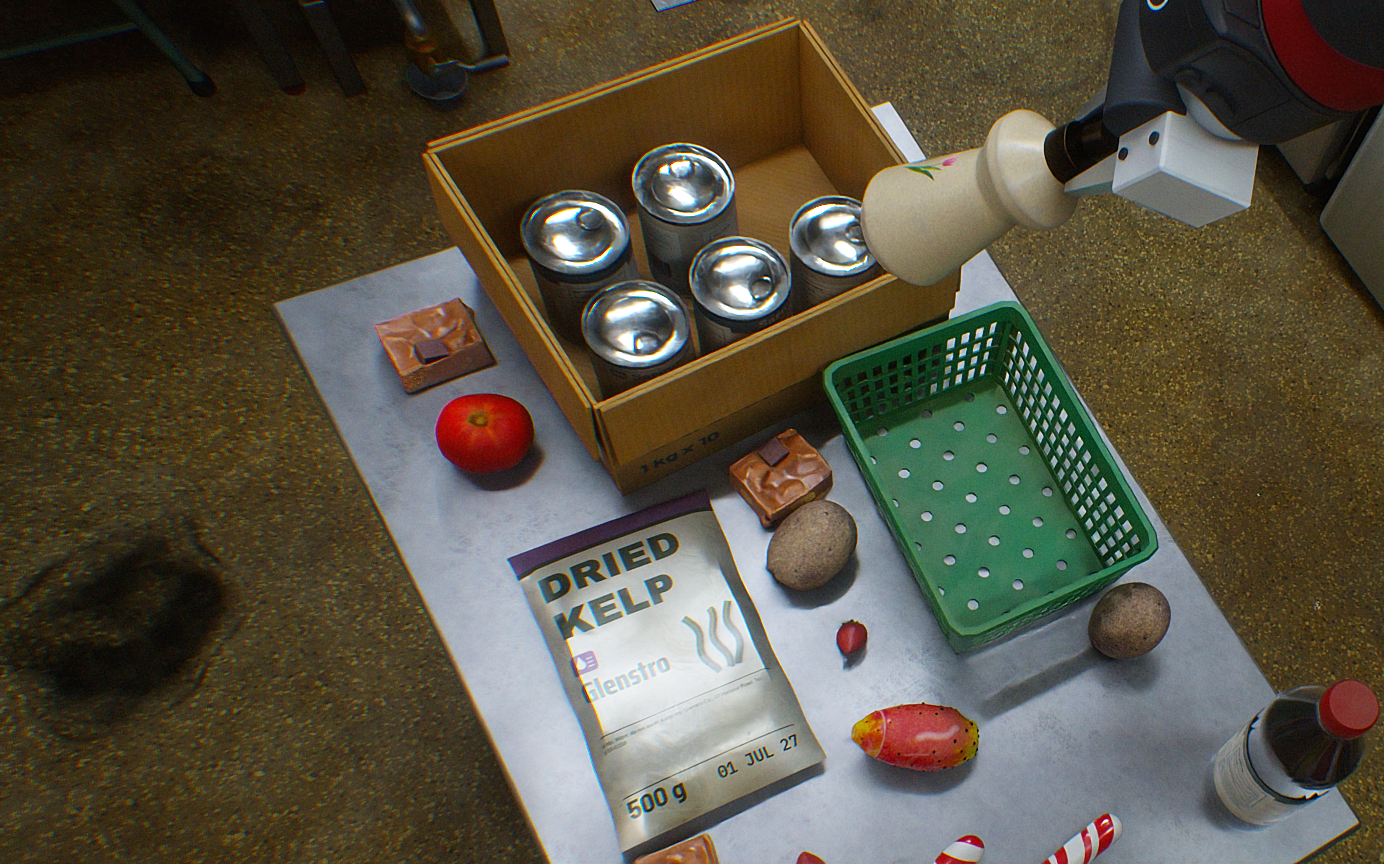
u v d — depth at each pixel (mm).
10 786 1676
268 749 1727
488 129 1045
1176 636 1129
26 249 1937
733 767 1002
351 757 1736
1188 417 2121
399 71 2141
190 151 2032
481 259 1030
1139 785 1073
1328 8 538
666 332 1042
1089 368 2129
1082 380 2118
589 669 1005
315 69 2119
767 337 1010
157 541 1807
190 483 1842
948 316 1167
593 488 1101
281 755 1726
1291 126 611
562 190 1073
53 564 1779
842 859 1016
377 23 2169
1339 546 2072
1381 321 2253
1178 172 639
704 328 1087
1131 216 2259
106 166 2003
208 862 1670
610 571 1036
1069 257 2207
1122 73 645
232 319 1941
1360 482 2123
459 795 1735
